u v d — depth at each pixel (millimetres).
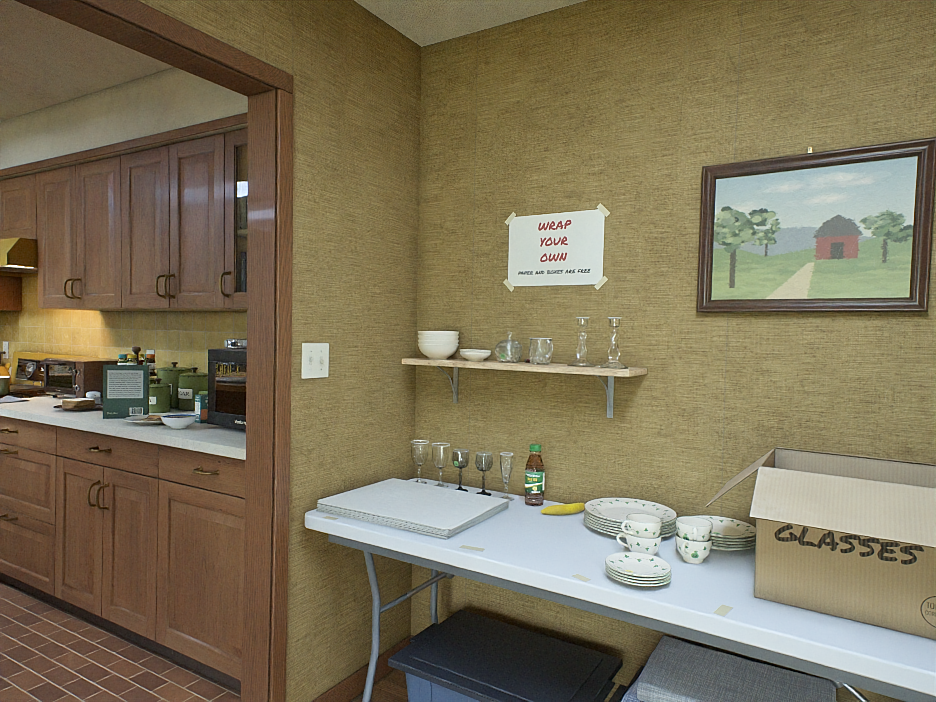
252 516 1951
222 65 1711
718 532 1748
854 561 1311
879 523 1205
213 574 2246
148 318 3452
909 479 1512
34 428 2906
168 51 1629
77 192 3206
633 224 2028
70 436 2743
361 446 2244
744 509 1869
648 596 1401
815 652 1219
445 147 2409
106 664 2463
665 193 1973
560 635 2192
